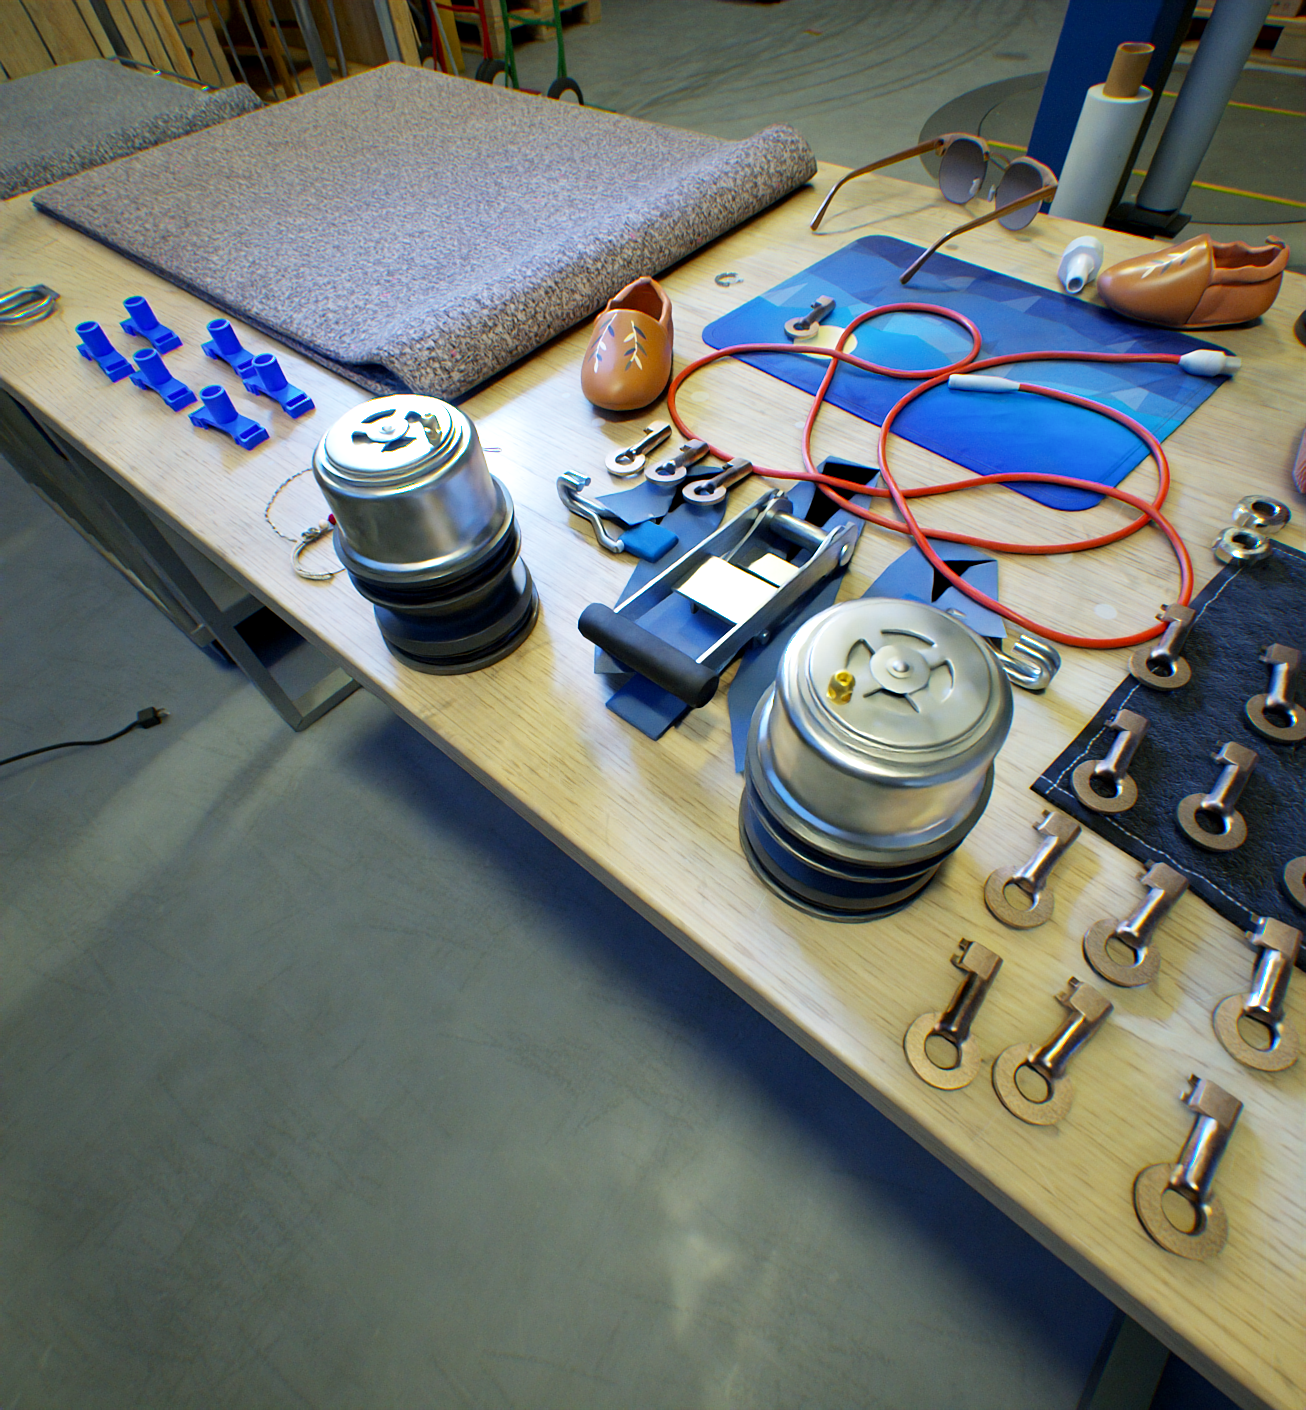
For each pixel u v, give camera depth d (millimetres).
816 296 615
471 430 341
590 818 350
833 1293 933
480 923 1237
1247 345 542
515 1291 952
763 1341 910
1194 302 536
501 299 564
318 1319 947
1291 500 446
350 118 887
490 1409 888
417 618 386
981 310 587
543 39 4164
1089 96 1768
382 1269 973
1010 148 2875
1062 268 596
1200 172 2656
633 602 369
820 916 312
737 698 381
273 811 1385
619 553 453
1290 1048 273
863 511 450
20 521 1935
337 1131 1070
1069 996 285
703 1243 970
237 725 1507
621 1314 933
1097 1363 876
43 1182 1053
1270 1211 250
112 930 1267
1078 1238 248
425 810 1368
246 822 1375
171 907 1285
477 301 558
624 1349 913
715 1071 1087
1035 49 3617
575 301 591
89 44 2598
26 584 1792
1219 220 2441
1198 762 344
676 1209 993
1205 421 494
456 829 1342
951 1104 273
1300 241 2356
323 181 776
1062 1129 267
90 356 631
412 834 1341
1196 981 293
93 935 1264
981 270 624
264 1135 1072
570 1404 887
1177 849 321
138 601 1735
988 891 312
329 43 3733
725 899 323
